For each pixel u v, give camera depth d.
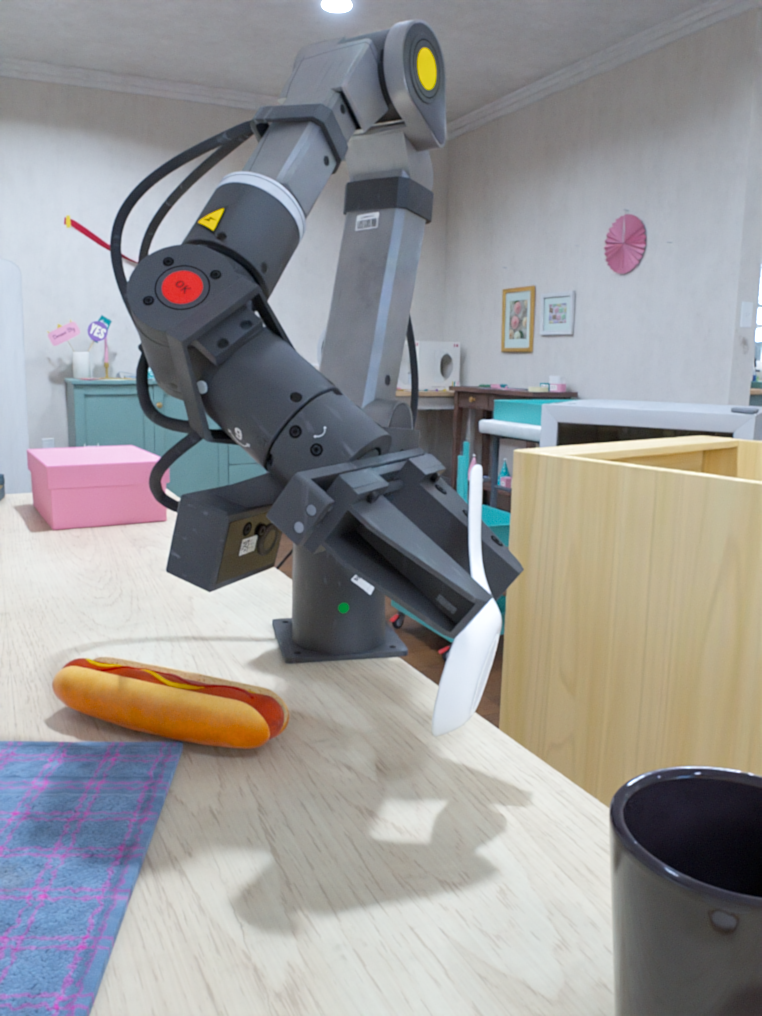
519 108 4.889
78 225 4.713
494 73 4.530
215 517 0.418
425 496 0.430
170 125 4.839
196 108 4.887
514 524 1.343
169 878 0.326
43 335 4.738
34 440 4.816
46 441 4.843
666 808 0.250
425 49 0.530
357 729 0.466
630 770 1.205
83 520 0.994
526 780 0.411
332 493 0.358
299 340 5.433
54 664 0.552
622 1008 0.226
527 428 2.735
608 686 1.223
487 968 0.280
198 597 0.717
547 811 0.382
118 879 0.318
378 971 0.278
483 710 2.233
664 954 0.204
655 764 1.169
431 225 5.708
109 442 4.579
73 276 4.753
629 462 1.516
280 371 0.407
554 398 4.549
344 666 0.562
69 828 0.352
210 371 0.412
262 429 0.403
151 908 0.307
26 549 0.879
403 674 0.549
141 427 4.643
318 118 0.482
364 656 0.576
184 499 0.424
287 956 0.284
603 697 1.232
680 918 0.198
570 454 1.283
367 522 0.353
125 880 0.317
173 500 0.480
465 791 0.399
